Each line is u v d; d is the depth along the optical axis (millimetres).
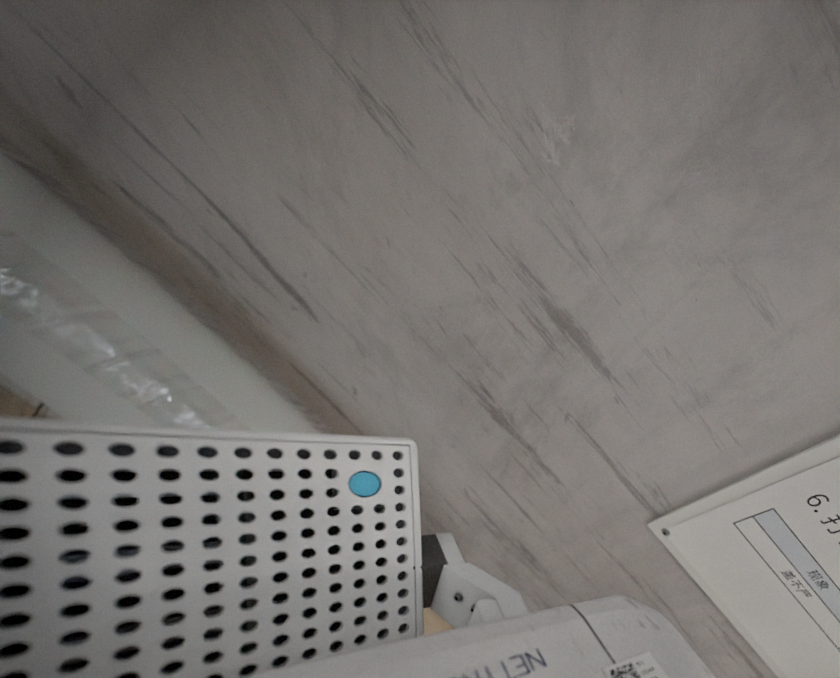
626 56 174
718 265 196
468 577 125
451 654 93
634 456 291
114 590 88
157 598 92
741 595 311
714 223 188
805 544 255
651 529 322
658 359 239
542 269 245
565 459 332
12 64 398
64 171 464
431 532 560
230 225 381
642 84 176
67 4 326
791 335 196
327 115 265
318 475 108
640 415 268
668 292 214
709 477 268
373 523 115
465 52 205
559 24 181
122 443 90
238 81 286
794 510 245
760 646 334
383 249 303
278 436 103
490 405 342
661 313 223
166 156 369
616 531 351
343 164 279
